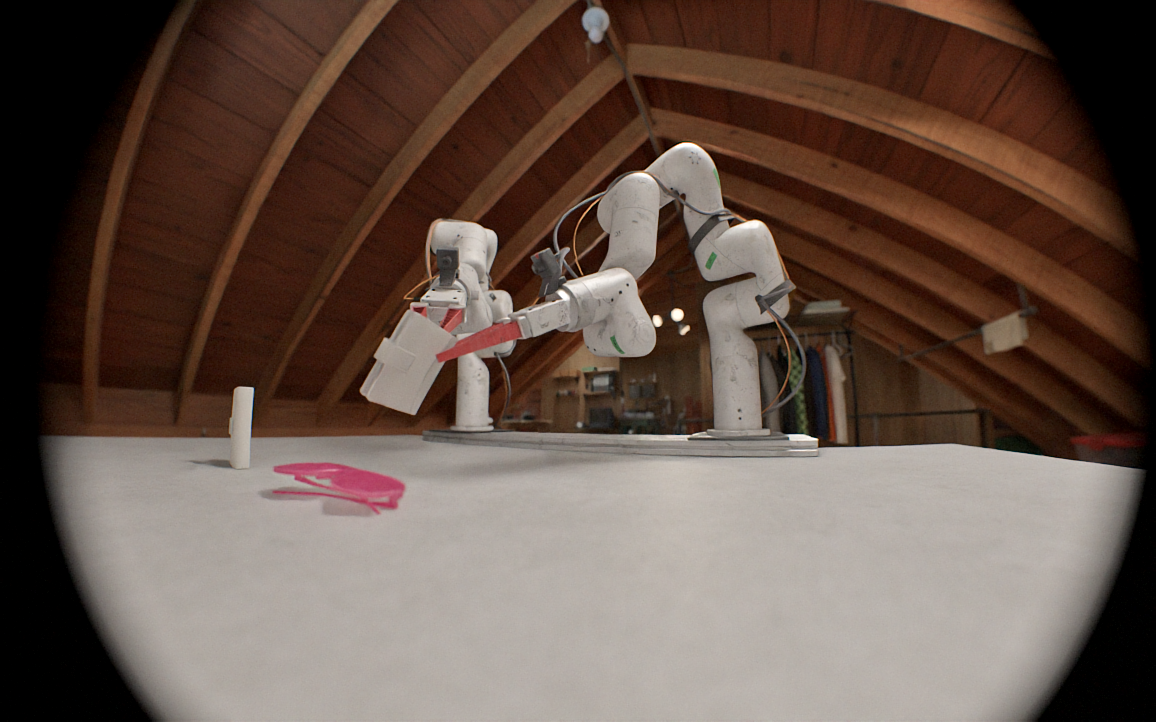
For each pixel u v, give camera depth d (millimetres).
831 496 267
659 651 94
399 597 120
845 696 65
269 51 786
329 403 2214
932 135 861
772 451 551
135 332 1107
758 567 149
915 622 87
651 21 1251
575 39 1348
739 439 566
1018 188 749
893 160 1187
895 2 572
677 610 117
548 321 447
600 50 1451
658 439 649
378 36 957
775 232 2352
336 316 1874
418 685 74
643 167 2319
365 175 1365
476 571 150
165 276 1066
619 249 541
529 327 432
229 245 1091
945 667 64
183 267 1101
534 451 723
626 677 83
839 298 2501
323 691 65
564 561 166
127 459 293
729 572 147
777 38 1018
